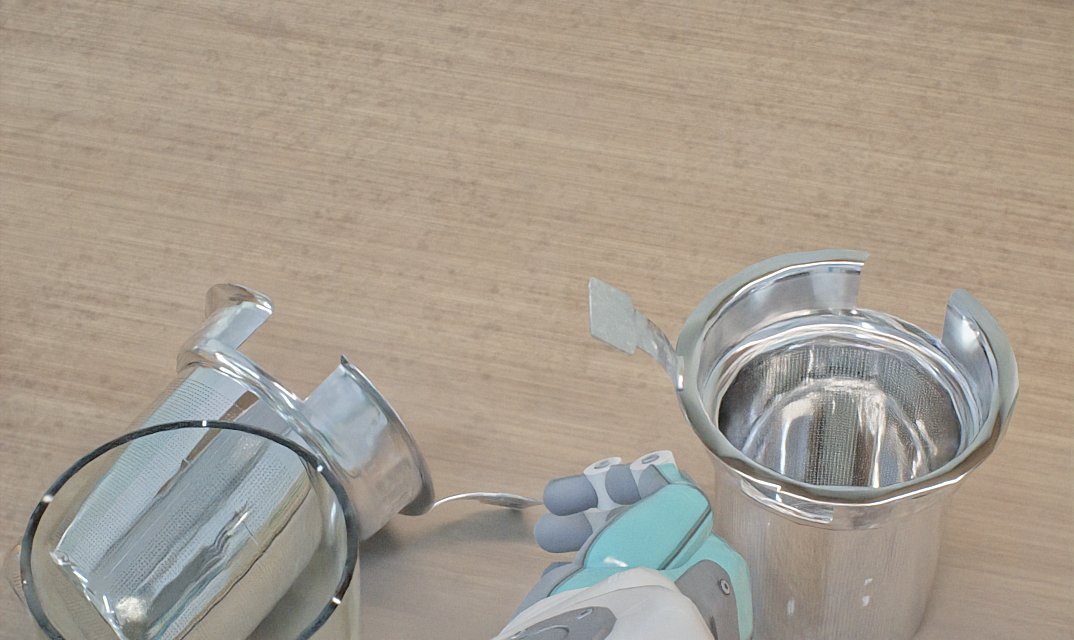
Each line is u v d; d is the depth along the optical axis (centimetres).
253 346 78.0
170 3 87.8
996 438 63.5
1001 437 63.5
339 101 84.5
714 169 82.0
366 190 81.9
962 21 85.9
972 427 66.1
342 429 67.8
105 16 87.5
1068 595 71.3
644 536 51.1
